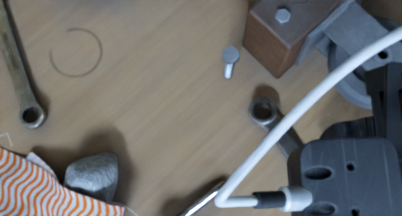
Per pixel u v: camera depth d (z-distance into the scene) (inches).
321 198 9.52
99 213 21.43
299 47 22.08
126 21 25.21
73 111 24.02
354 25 22.20
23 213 22.66
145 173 23.30
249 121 23.97
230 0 25.55
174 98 24.22
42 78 24.42
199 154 23.55
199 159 23.49
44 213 22.60
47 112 23.99
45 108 24.04
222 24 25.22
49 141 23.64
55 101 24.13
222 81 24.46
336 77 8.29
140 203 22.95
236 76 24.53
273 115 23.55
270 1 21.44
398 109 12.39
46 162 23.39
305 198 9.42
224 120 23.97
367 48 8.29
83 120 23.91
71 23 25.16
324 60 24.78
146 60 24.70
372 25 22.21
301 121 23.99
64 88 24.30
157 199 23.01
